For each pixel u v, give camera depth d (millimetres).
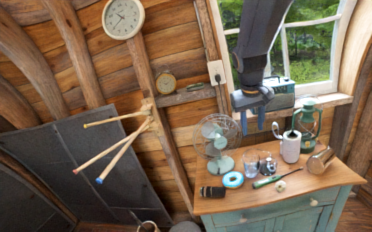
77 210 1439
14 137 1037
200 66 940
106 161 1060
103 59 938
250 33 280
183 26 848
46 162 1142
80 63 828
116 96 1042
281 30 799
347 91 820
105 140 982
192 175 1297
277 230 735
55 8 691
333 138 1044
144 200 1216
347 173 574
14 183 1148
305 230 750
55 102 980
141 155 1238
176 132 1134
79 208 1415
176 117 1085
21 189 1174
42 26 849
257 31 265
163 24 844
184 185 1178
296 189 596
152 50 911
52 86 967
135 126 1130
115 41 888
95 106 940
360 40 705
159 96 942
